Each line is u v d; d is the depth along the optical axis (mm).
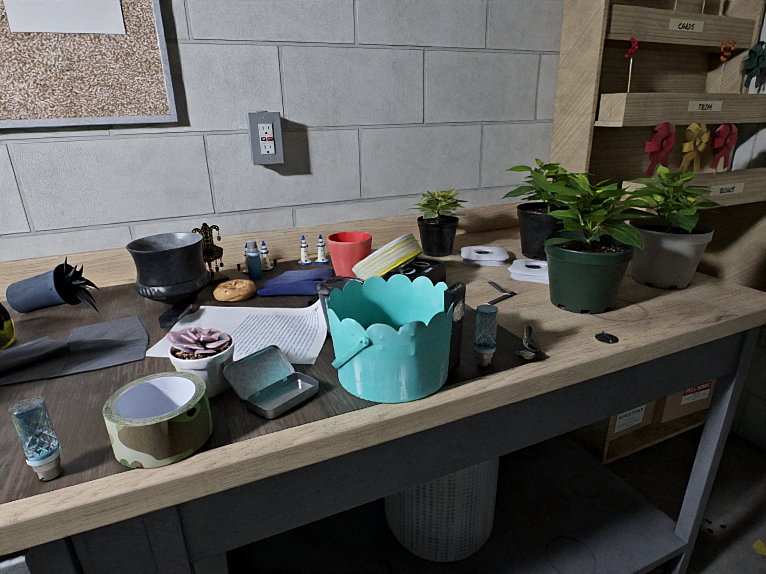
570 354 749
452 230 1244
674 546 1172
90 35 971
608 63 1526
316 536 1231
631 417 1690
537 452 1516
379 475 686
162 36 1019
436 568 1136
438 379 650
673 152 1780
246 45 1107
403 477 707
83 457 542
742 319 880
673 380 922
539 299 970
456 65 1333
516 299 973
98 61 990
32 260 1053
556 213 940
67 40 958
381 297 760
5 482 505
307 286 1012
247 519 617
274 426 591
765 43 1479
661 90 1656
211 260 1107
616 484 1376
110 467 526
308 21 1144
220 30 1076
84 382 699
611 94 1325
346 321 599
